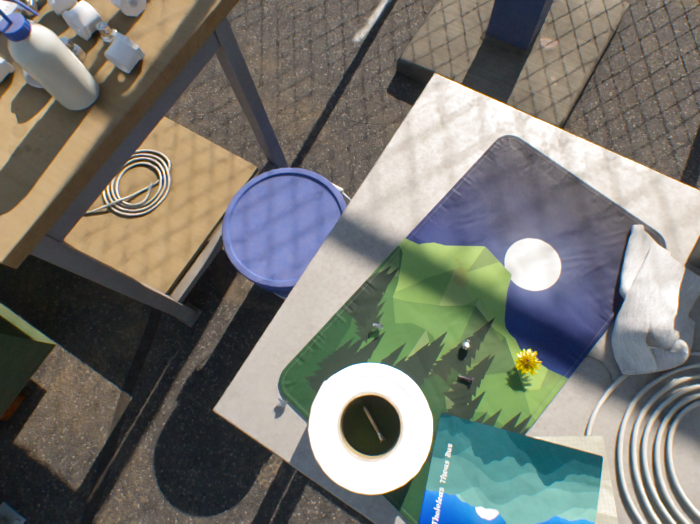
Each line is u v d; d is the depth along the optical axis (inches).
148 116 36.21
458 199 29.57
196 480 53.46
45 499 53.91
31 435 56.21
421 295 27.85
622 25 68.54
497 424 25.40
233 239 46.54
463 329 27.07
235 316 59.04
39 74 29.95
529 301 27.31
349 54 70.18
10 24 27.81
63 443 55.68
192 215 56.33
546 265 27.90
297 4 73.77
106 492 53.70
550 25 66.06
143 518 52.61
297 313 28.13
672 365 25.14
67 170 32.26
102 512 53.08
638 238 27.47
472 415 25.62
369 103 67.33
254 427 26.29
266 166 58.60
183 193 57.32
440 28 67.16
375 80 68.46
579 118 64.36
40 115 33.82
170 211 56.68
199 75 70.83
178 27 35.47
